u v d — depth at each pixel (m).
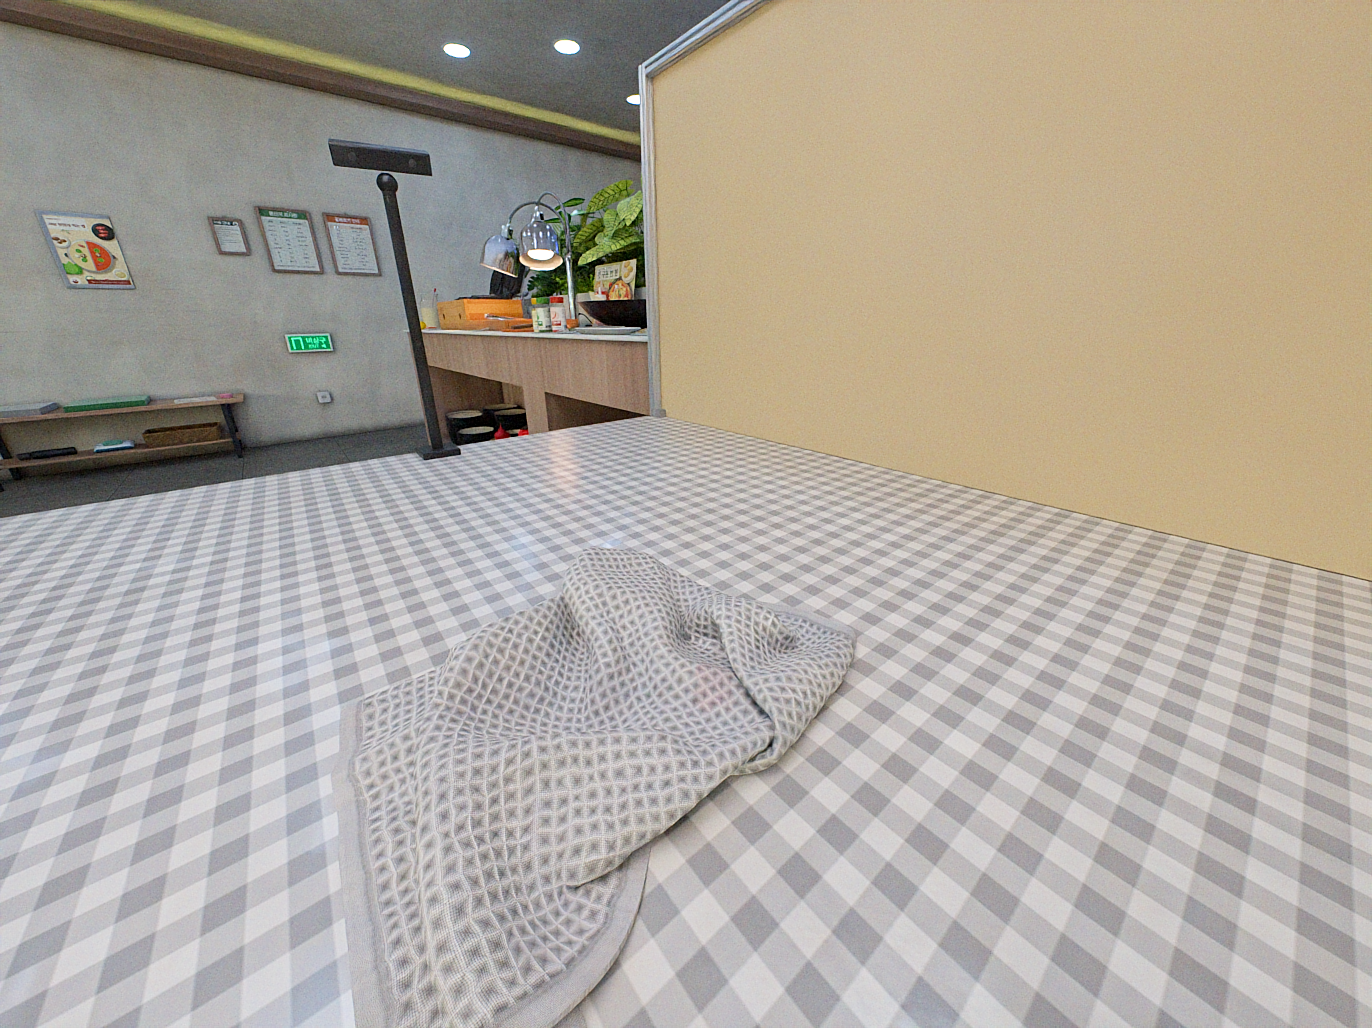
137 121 3.171
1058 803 0.226
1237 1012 0.158
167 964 0.174
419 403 4.658
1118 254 0.478
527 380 1.923
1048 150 0.502
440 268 4.479
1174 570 0.427
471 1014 0.142
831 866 0.202
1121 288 0.482
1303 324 0.402
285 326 3.896
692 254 0.942
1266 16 0.383
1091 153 0.477
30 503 2.765
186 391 3.635
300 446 3.957
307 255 3.862
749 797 0.231
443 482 0.693
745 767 0.237
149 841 0.216
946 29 0.546
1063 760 0.248
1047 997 0.162
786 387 0.836
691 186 0.904
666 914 0.186
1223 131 0.412
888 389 0.694
